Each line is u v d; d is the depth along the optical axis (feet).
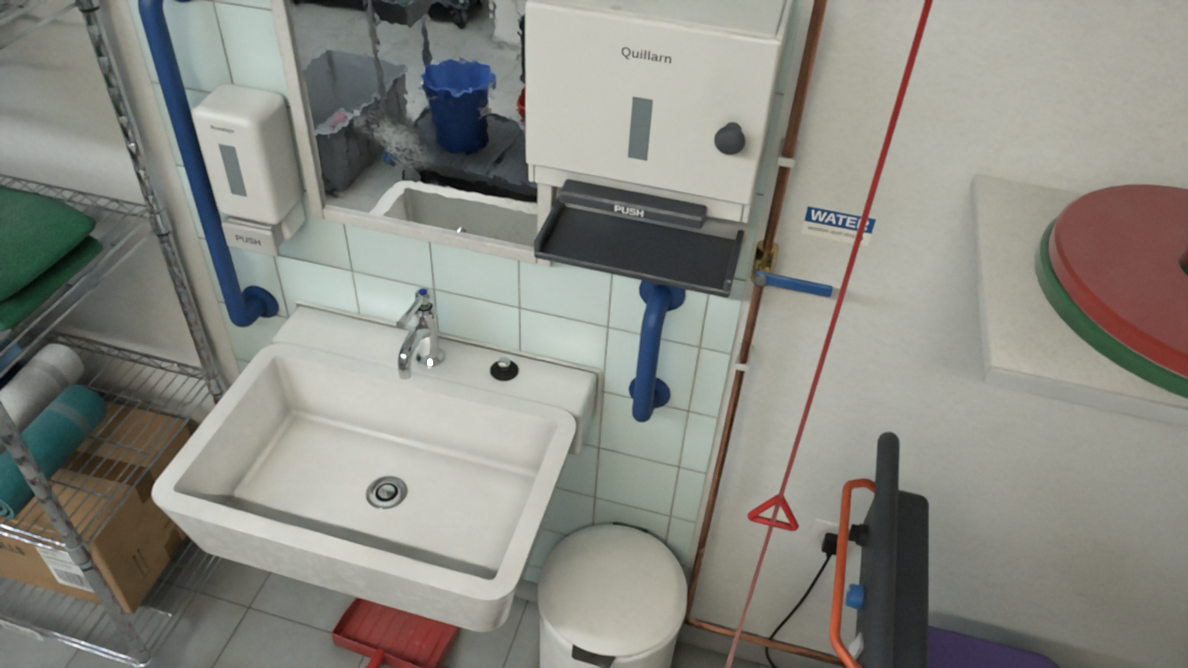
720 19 3.146
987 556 5.138
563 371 4.962
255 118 4.132
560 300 4.724
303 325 5.146
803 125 3.737
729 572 5.915
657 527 5.775
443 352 5.005
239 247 4.637
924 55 3.414
